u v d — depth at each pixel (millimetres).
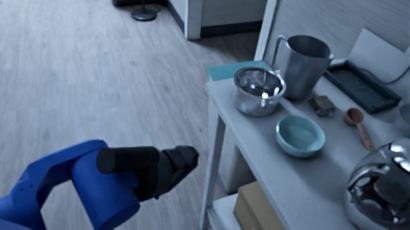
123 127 1884
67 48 2489
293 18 1264
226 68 1428
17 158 1649
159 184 474
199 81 2314
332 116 776
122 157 379
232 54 2654
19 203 341
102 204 373
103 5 3147
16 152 1678
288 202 576
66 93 2075
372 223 503
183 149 563
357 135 732
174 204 1521
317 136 675
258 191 1128
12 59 2307
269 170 628
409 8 813
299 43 809
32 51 2410
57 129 1825
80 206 1471
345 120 754
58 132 1809
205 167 1708
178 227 1434
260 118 746
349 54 1019
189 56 2567
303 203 577
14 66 2246
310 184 612
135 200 396
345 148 696
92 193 380
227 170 1472
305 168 641
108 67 2343
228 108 764
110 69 2326
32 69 2239
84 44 2557
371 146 700
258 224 1038
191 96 2170
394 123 777
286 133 698
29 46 2458
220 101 782
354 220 540
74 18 2880
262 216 1053
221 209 1275
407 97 845
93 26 2800
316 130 678
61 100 2018
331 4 1053
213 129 947
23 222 335
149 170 449
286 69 771
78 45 2537
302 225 543
